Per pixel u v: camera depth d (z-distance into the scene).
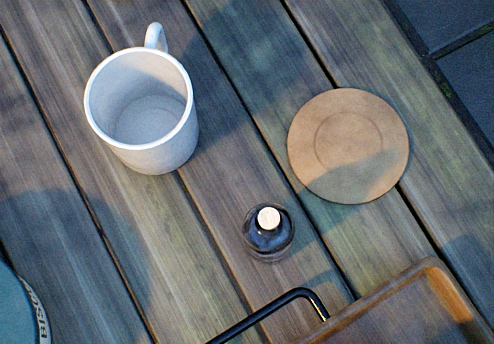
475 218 0.576
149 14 0.634
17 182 0.597
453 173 0.586
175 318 0.563
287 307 0.563
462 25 1.425
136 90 0.591
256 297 0.566
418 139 0.595
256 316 0.534
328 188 0.580
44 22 0.635
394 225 0.577
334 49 0.619
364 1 0.630
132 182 0.594
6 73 0.623
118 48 0.626
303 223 0.580
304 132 0.594
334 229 0.578
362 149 0.588
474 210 0.578
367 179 0.581
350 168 0.584
